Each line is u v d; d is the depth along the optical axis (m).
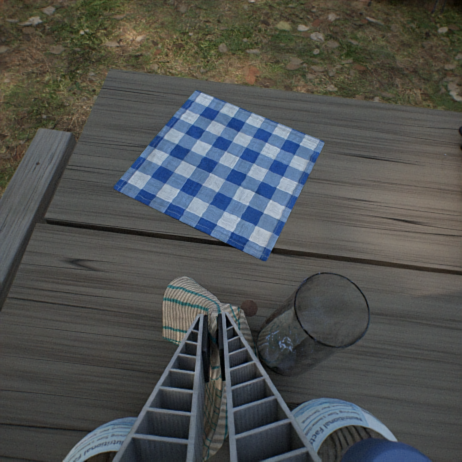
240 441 0.085
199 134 0.452
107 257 0.361
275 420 0.100
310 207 0.408
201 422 0.107
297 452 0.079
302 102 0.496
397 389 0.315
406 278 0.370
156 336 0.325
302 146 0.452
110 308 0.335
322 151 0.452
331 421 0.148
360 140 0.466
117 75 0.500
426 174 0.444
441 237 0.398
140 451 0.088
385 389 0.315
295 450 0.080
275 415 0.099
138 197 0.398
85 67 1.660
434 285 0.368
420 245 0.391
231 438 0.085
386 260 0.379
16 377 0.301
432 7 2.121
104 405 0.295
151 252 0.367
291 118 0.479
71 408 0.292
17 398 0.293
